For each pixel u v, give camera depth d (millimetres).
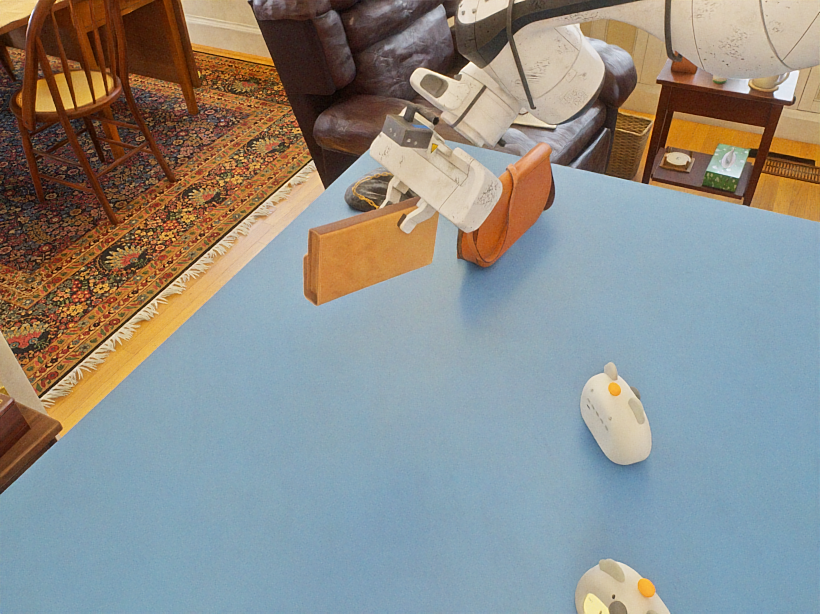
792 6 544
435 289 1210
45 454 978
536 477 928
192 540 875
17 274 2685
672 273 1224
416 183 880
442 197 851
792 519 872
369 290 1214
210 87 3838
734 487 908
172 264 2704
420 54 2531
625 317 1146
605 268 1239
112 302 2552
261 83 3858
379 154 930
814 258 1243
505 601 807
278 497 916
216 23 4104
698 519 876
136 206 3004
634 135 2859
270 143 3369
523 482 922
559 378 1053
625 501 898
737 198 2671
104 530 888
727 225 1321
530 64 736
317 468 948
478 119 841
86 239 2839
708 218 1339
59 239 2845
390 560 848
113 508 911
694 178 2756
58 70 4061
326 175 2487
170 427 1006
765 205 2887
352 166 1514
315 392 1047
